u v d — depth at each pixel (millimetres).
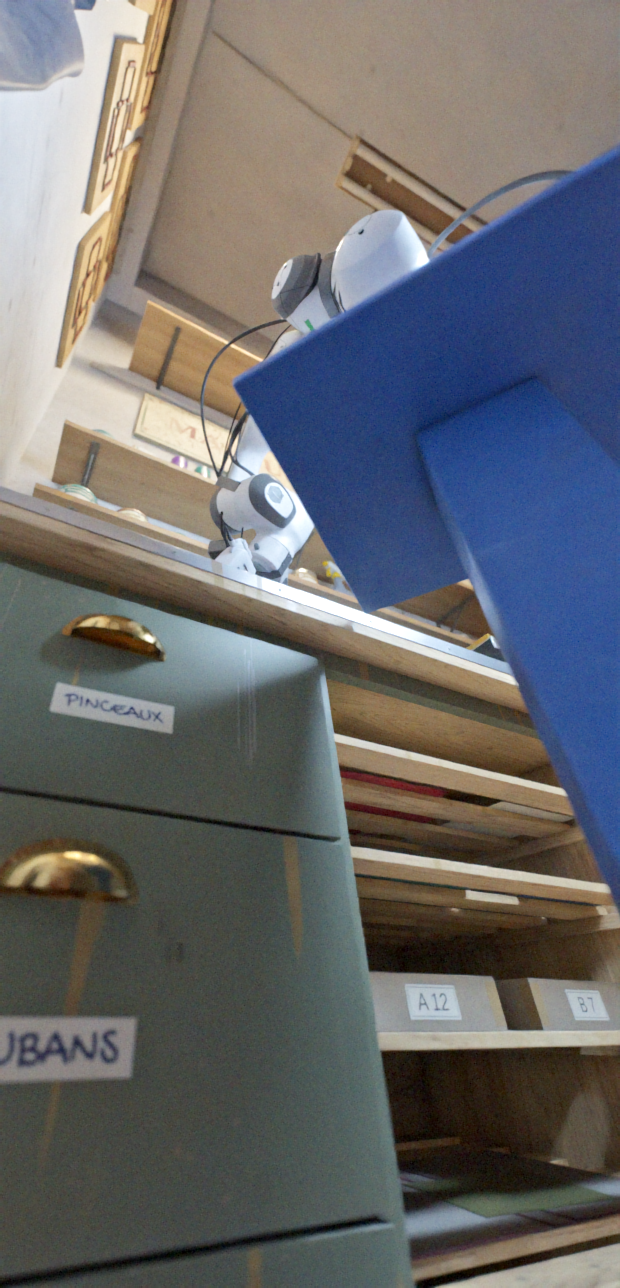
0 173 694
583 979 774
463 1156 730
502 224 319
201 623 546
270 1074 326
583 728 235
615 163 296
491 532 328
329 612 613
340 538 524
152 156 2134
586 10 2026
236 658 538
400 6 2018
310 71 2155
